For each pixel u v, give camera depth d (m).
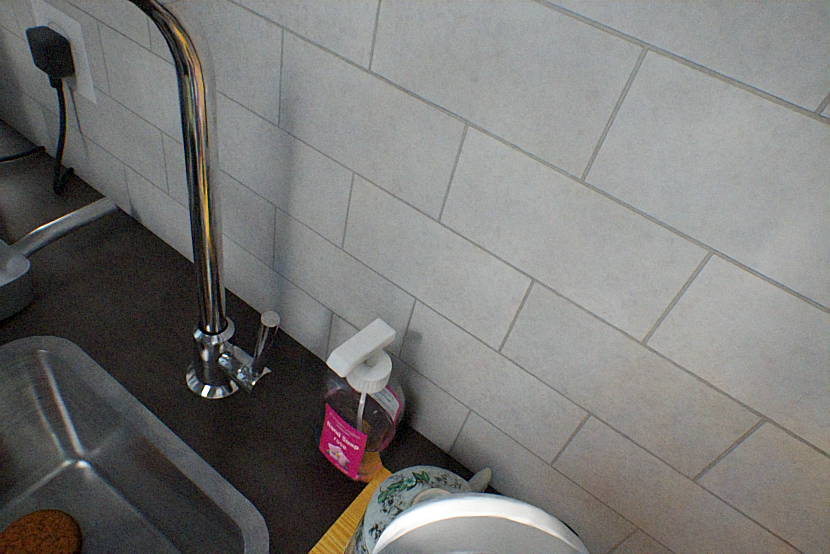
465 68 0.308
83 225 0.566
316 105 0.388
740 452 0.327
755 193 0.255
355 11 0.331
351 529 0.439
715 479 0.347
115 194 0.640
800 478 0.313
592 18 0.258
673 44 0.245
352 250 0.442
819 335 0.269
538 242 0.337
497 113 0.311
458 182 0.350
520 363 0.396
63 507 0.579
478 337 0.408
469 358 0.425
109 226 0.624
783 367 0.287
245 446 0.472
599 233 0.311
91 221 0.572
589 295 0.335
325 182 0.421
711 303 0.293
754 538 0.352
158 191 0.578
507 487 0.478
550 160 0.306
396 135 0.360
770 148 0.243
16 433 0.532
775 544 0.345
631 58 0.257
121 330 0.529
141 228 0.632
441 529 0.133
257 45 0.392
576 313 0.347
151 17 0.272
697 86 0.247
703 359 0.312
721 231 0.272
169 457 0.450
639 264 0.306
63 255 0.581
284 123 0.415
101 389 0.480
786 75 0.227
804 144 0.235
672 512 0.382
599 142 0.285
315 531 0.433
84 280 0.563
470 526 0.132
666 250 0.293
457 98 0.321
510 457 0.456
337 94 0.372
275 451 0.474
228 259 0.562
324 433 0.450
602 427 0.381
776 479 0.322
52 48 0.522
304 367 0.542
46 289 0.545
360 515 0.448
